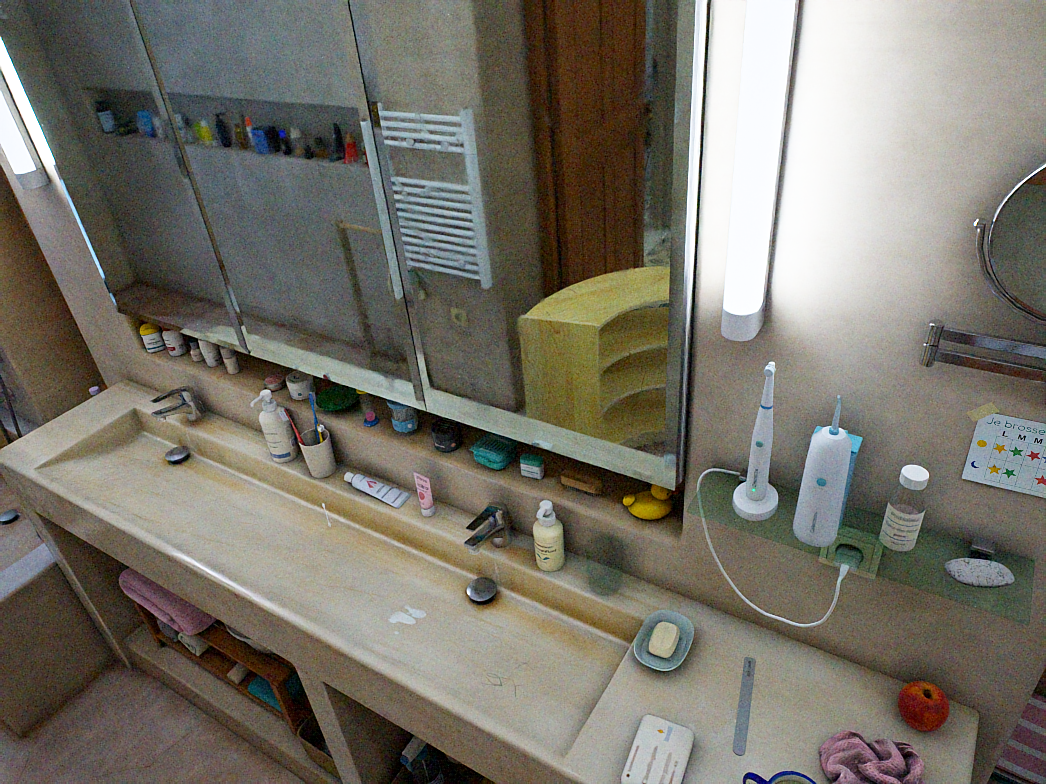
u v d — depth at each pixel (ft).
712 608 4.441
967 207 2.632
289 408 5.887
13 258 8.229
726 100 2.880
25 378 8.638
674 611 4.445
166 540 5.343
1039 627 3.348
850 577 3.773
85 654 7.639
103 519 5.588
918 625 3.702
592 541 4.726
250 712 6.882
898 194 2.729
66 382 9.055
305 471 5.839
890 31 2.483
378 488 5.512
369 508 5.473
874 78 2.578
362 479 5.556
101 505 5.726
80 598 7.357
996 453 3.035
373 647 4.456
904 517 3.125
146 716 7.383
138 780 6.837
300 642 4.706
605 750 3.770
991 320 2.784
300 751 6.523
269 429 5.754
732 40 2.757
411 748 5.575
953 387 2.991
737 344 3.418
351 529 5.622
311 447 5.557
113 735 7.239
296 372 5.953
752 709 3.889
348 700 5.215
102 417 6.723
